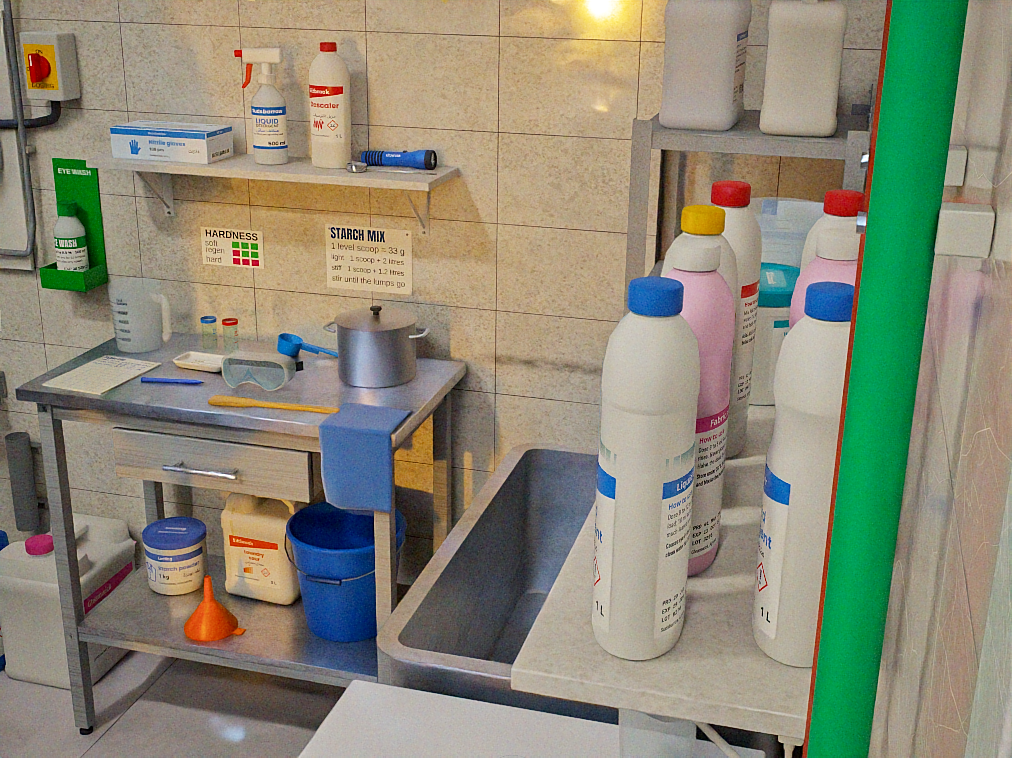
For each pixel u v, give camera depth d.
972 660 0.366
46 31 2.863
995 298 0.402
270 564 2.899
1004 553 0.288
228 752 2.884
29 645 3.095
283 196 2.857
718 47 2.123
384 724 1.576
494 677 1.656
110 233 3.013
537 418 2.865
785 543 0.833
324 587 2.719
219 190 2.896
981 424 0.403
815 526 0.819
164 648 2.791
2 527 3.404
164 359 2.820
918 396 0.692
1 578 3.047
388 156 2.689
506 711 1.606
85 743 2.909
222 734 2.949
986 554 0.360
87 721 2.921
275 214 2.878
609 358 0.818
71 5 2.846
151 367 2.754
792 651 0.853
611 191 2.647
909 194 0.423
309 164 2.722
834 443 0.804
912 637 0.570
